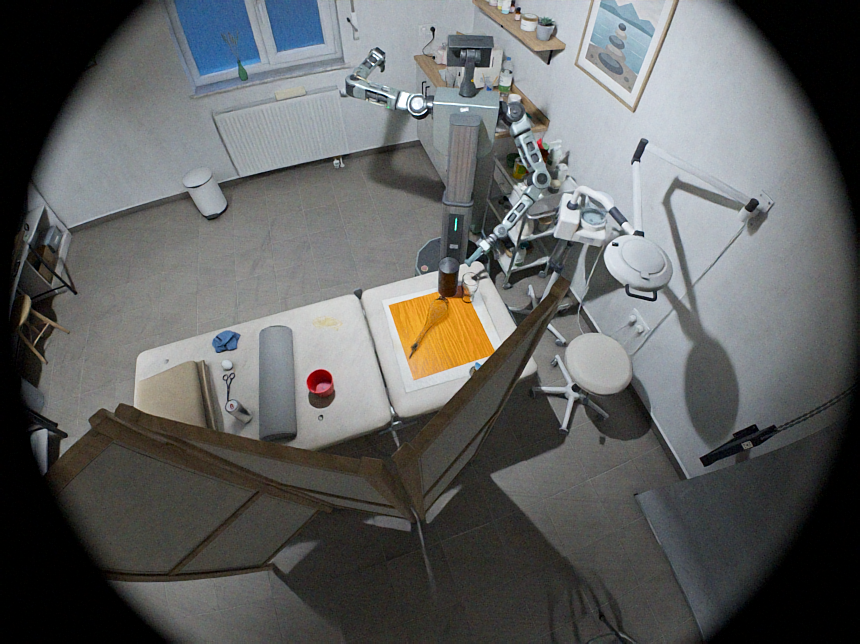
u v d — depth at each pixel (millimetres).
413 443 540
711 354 1650
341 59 2855
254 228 3036
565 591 1737
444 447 792
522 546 1856
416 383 1599
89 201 2873
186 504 850
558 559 1820
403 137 3567
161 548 868
